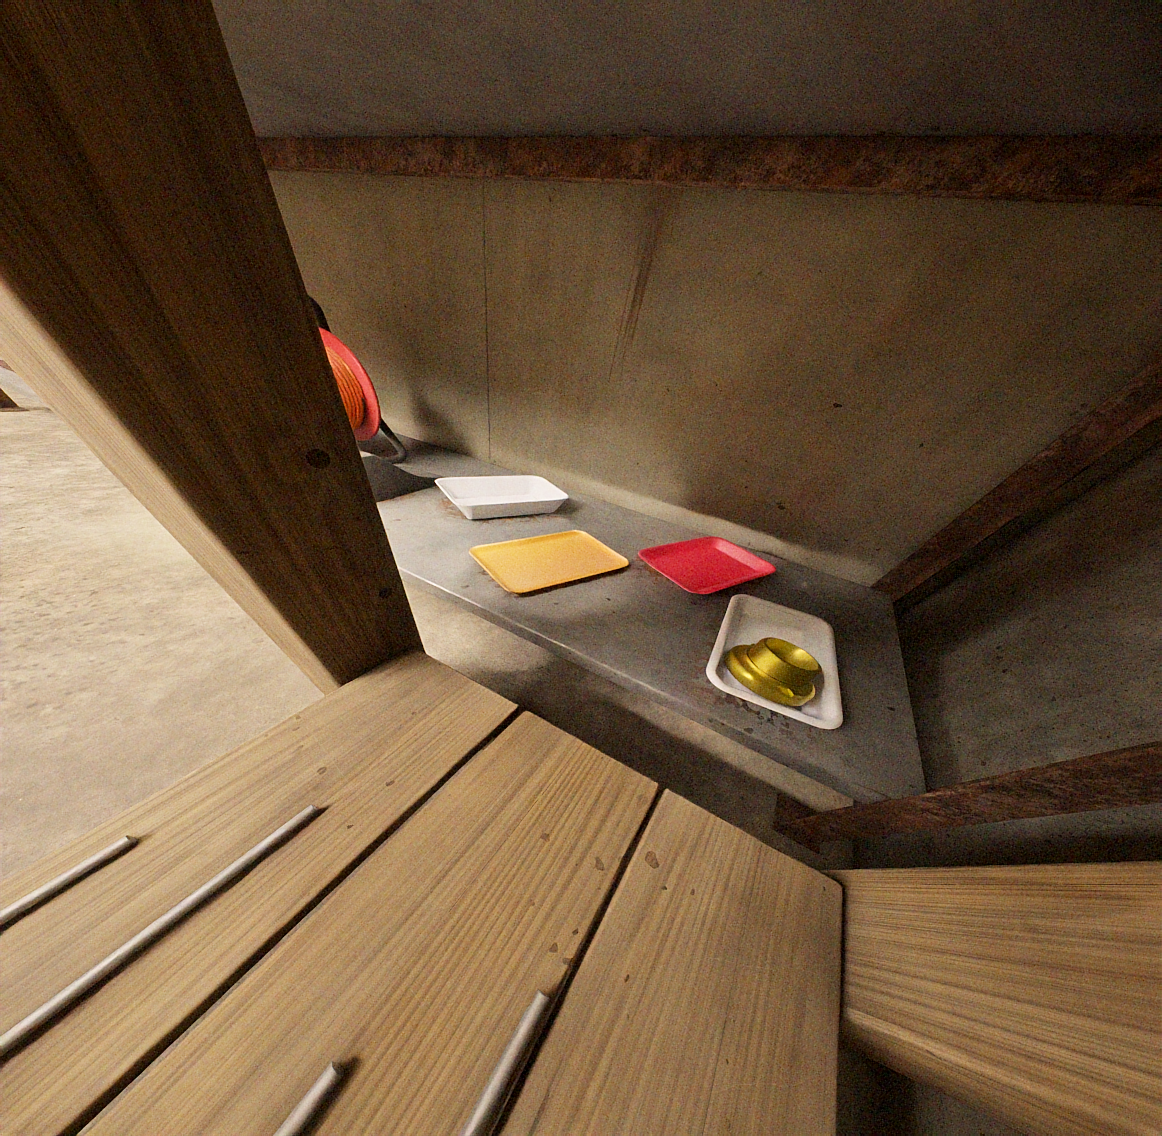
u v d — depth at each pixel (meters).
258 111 0.532
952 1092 0.179
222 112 0.107
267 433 0.161
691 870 0.224
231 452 0.155
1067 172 0.312
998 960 0.147
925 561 0.569
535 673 0.553
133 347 0.119
